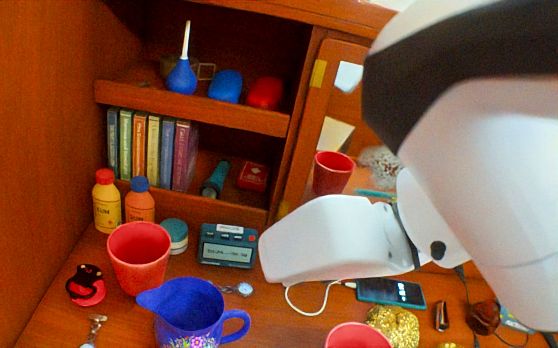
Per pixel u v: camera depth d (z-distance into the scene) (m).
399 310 0.677
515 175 0.129
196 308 0.579
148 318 0.594
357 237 0.268
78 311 0.566
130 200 0.688
